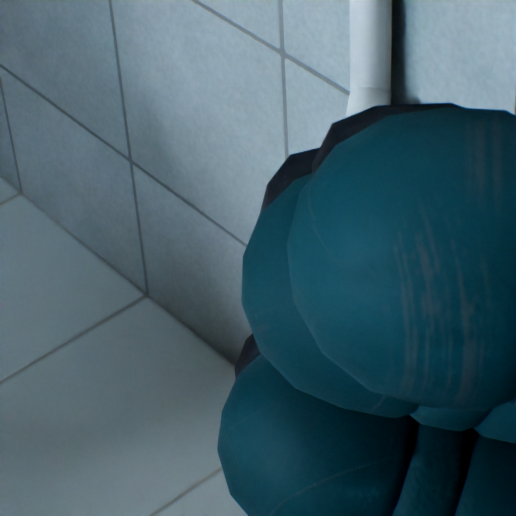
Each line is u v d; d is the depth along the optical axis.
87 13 1.184
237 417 0.090
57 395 1.259
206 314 1.272
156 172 1.220
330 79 0.967
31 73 1.318
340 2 0.920
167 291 1.311
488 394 0.058
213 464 1.195
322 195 0.058
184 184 1.192
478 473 0.088
